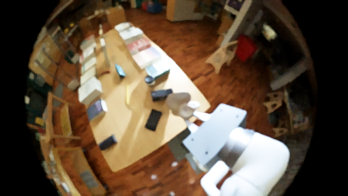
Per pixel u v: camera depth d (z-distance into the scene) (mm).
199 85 1601
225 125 140
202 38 2254
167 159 1116
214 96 1551
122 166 409
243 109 1521
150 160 1086
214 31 2650
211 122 167
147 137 503
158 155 1128
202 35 2337
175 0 1595
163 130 528
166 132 526
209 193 177
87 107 512
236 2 786
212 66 1827
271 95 1589
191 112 243
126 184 859
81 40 2109
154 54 686
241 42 1736
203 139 145
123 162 422
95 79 524
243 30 1589
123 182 865
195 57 1866
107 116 516
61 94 1182
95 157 937
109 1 3584
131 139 486
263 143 61
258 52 2974
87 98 479
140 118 540
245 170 57
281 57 2047
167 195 857
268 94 1732
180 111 243
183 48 1945
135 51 692
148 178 966
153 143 494
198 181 989
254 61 2377
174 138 1230
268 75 2303
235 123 128
